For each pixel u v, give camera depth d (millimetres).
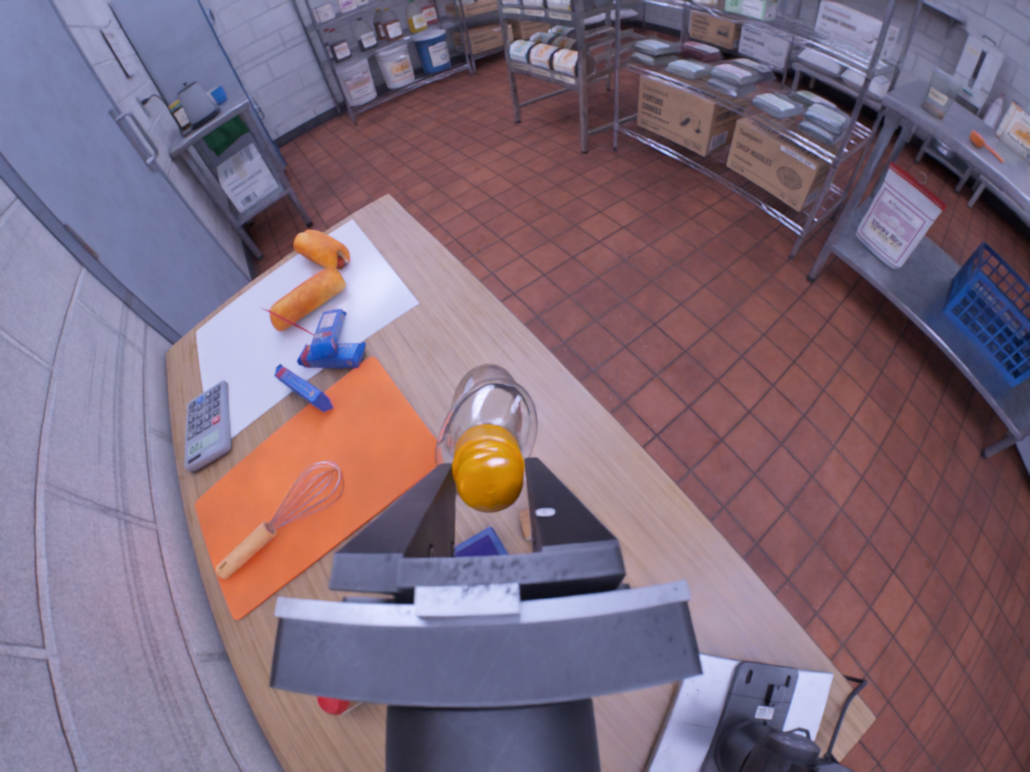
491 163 2120
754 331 1369
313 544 443
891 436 1079
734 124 1618
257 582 423
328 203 2185
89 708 156
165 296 790
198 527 472
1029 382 797
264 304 676
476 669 70
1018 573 667
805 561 962
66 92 466
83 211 508
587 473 452
